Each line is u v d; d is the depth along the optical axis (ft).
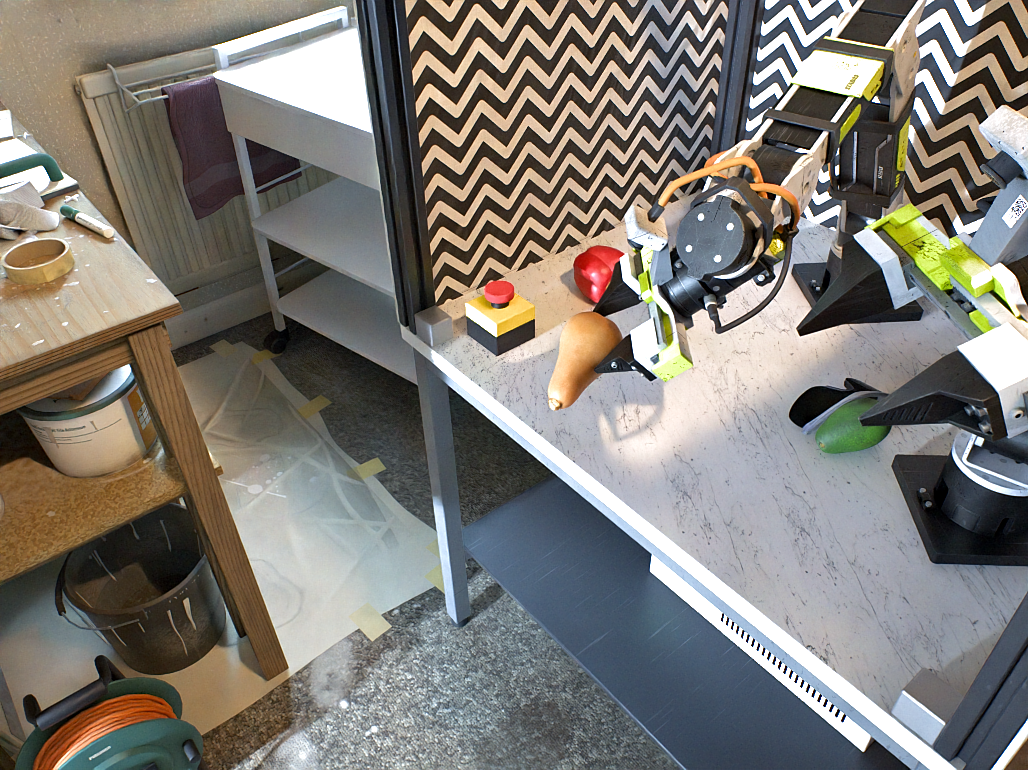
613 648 4.243
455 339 3.715
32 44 5.817
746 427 3.216
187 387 7.193
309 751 4.621
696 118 4.479
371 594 5.440
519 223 4.005
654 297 2.582
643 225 2.433
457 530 4.681
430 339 3.646
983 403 1.340
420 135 3.390
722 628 4.278
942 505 2.790
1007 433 1.395
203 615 4.929
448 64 3.310
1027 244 1.428
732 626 4.195
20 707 4.858
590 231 4.373
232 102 5.825
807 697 3.947
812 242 4.326
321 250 6.221
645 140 4.299
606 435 3.197
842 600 2.580
